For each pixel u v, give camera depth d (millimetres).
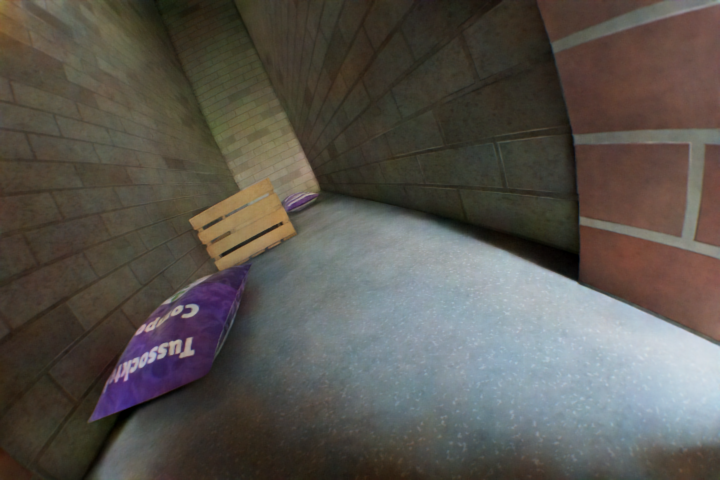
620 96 96
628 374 105
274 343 345
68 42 411
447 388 178
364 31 397
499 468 108
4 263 201
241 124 2099
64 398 220
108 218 484
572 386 125
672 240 96
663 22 50
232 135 2107
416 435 154
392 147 570
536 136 217
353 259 509
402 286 345
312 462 162
